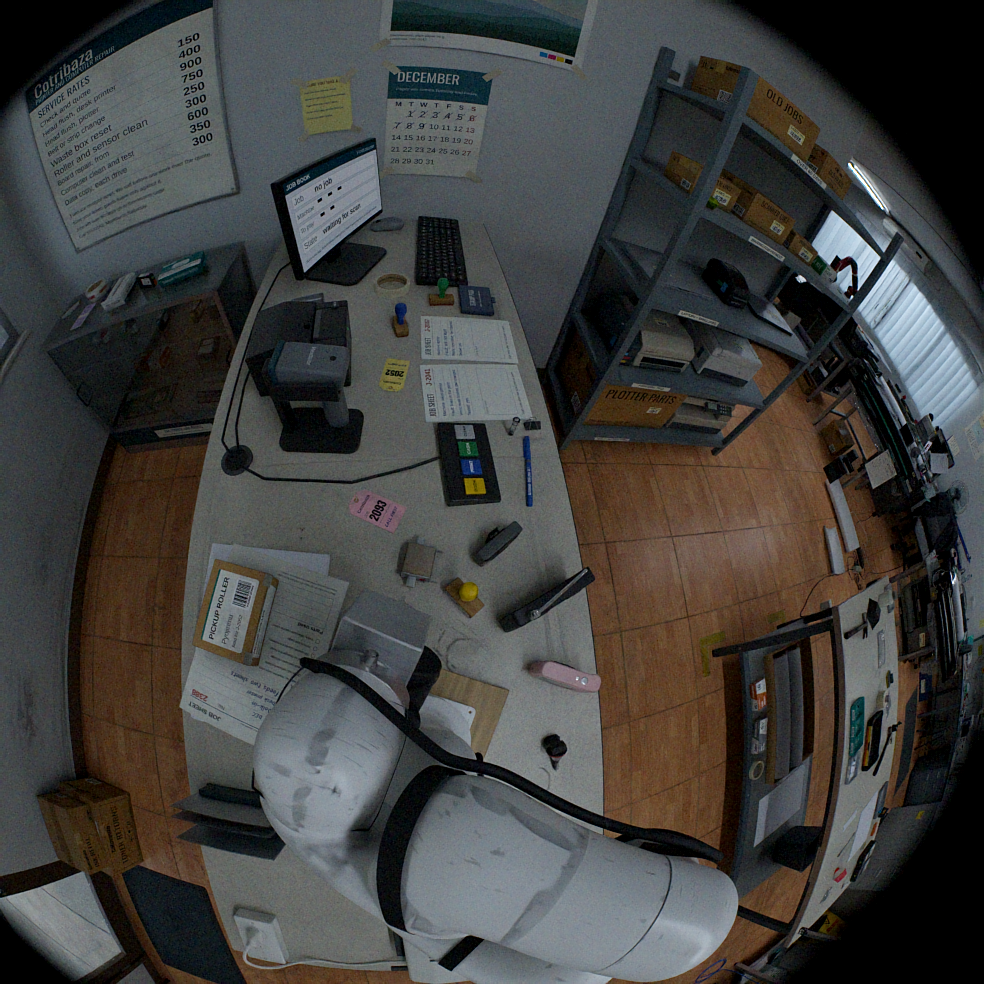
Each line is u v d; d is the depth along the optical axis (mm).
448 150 850
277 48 399
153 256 999
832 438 2067
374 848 166
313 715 170
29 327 825
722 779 1176
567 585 511
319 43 419
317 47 432
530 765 498
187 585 569
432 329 828
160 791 1035
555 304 1501
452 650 567
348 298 864
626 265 1044
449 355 796
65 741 918
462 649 568
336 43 431
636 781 1207
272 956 270
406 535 634
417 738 176
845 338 1693
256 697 503
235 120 612
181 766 1108
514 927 88
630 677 1397
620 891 90
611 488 1744
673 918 68
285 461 672
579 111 666
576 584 534
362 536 628
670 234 1074
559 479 696
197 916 750
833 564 1626
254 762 156
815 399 2406
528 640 579
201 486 641
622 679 1394
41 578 1035
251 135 686
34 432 993
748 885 700
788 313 2062
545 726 525
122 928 493
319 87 576
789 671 1132
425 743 173
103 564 1404
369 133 772
